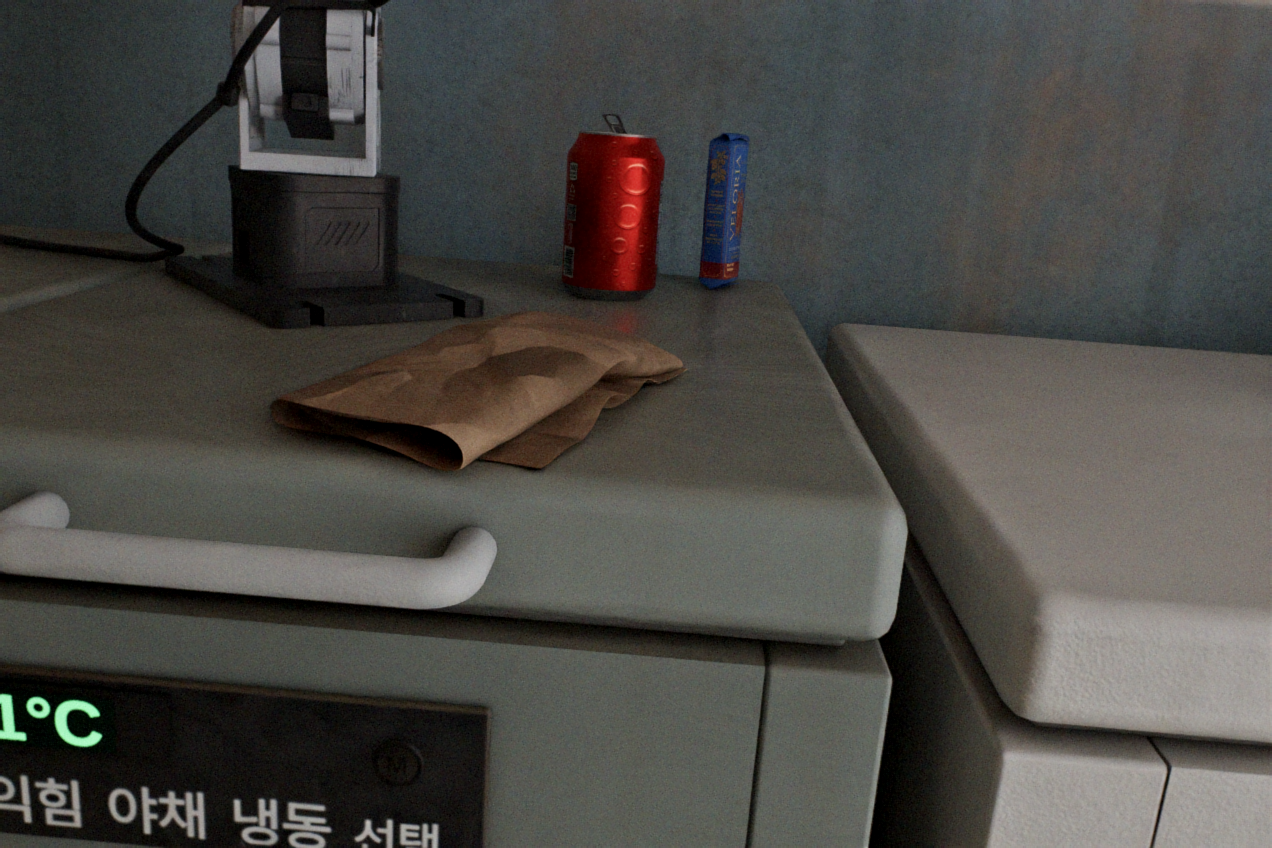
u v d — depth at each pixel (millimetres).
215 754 390
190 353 499
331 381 390
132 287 655
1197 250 921
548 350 436
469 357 424
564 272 734
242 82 604
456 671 381
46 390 423
